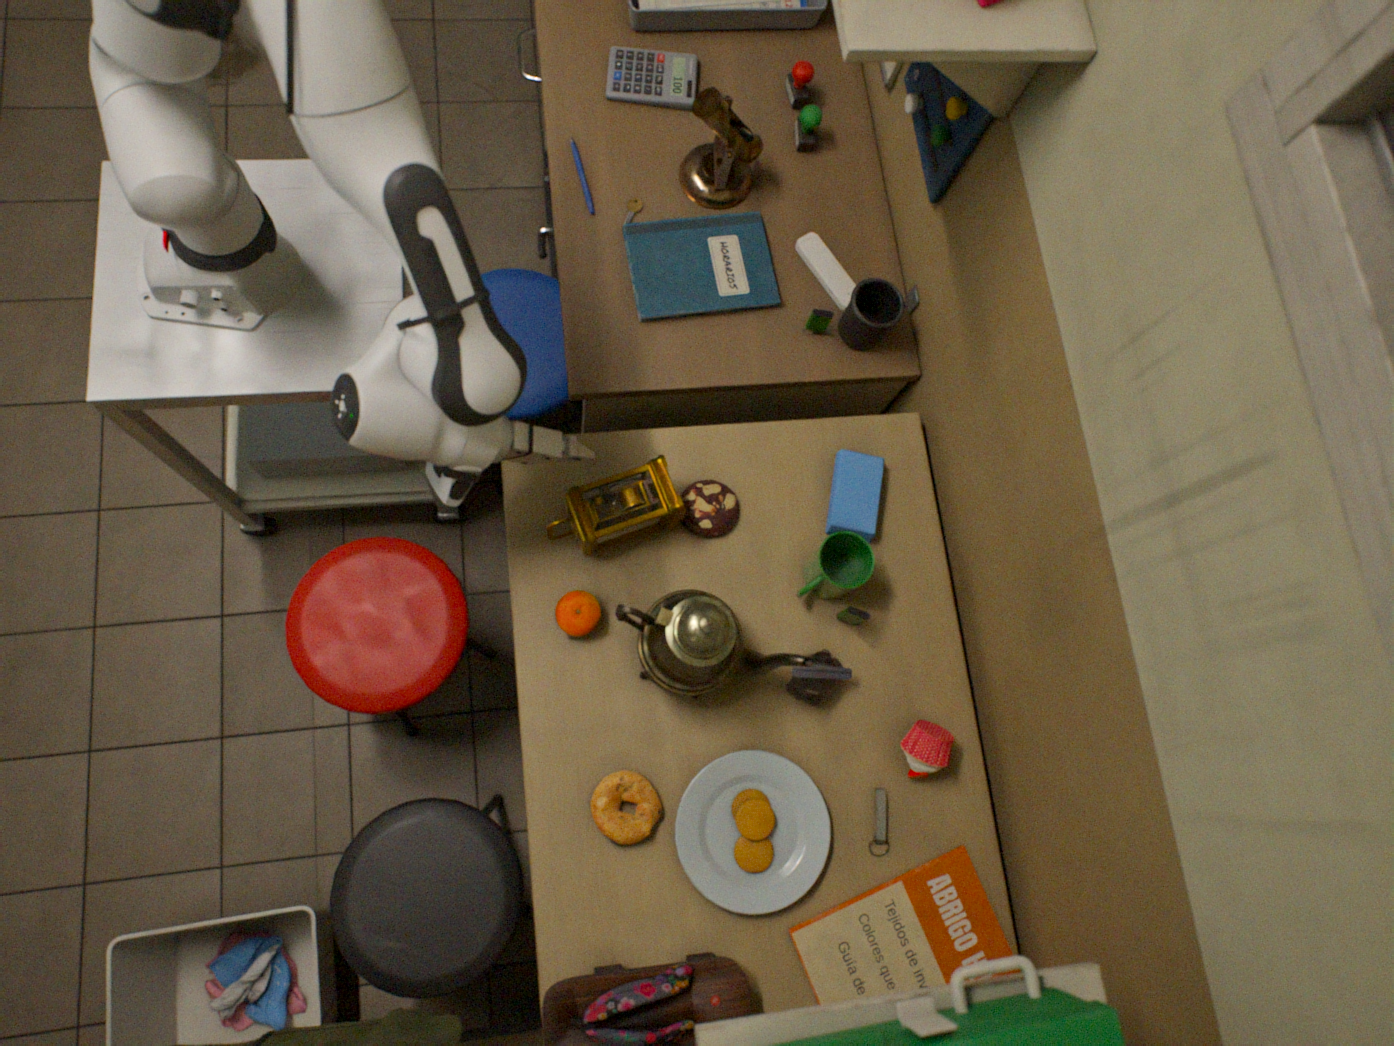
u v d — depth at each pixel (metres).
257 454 1.740
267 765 1.904
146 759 1.879
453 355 0.897
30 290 2.093
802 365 1.461
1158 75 0.890
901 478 1.433
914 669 1.359
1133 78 0.926
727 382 1.437
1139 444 0.964
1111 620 1.037
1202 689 0.899
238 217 1.170
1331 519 0.736
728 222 1.488
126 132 0.978
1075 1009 0.786
